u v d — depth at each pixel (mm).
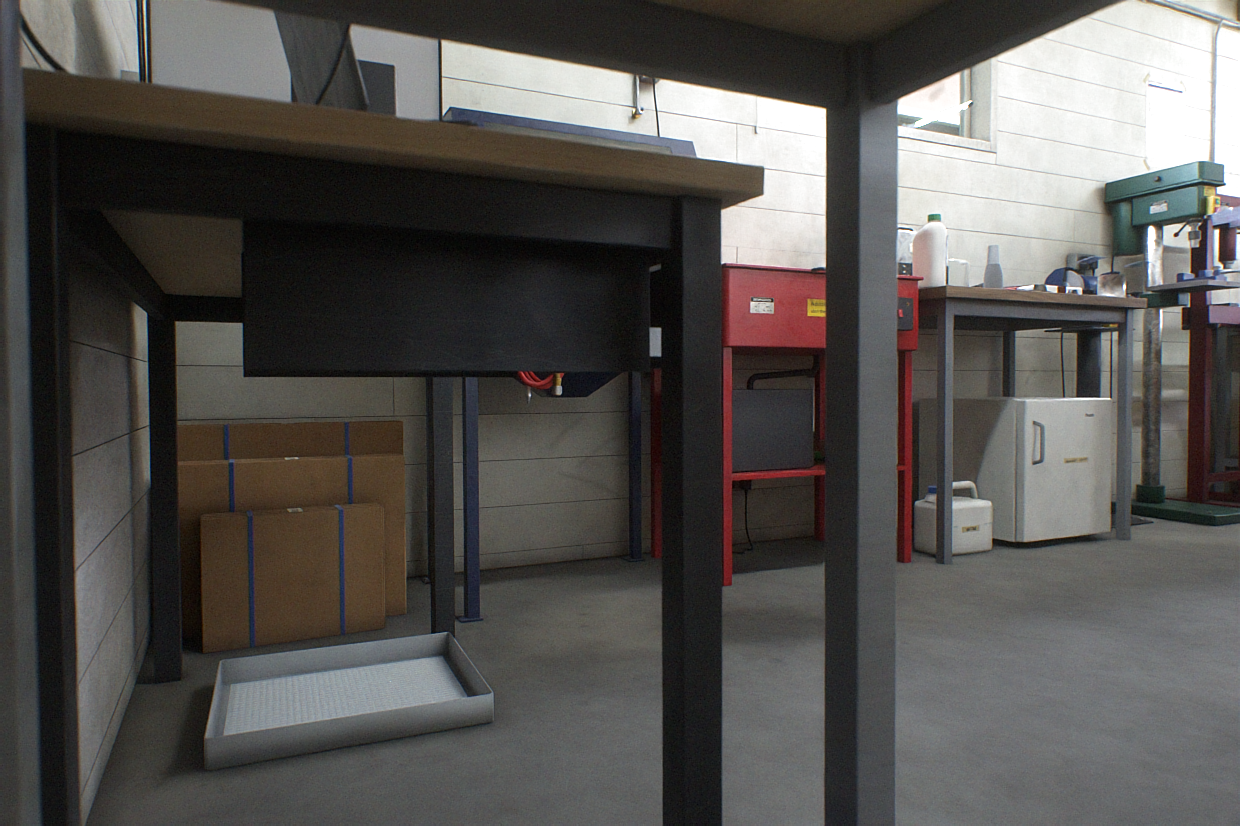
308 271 704
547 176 701
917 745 1281
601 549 2686
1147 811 1080
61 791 567
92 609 1128
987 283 3013
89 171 576
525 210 715
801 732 1331
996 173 3429
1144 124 3841
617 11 607
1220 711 1409
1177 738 1302
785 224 2972
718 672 797
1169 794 1125
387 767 1215
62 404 570
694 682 785
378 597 1904
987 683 1546
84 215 738
